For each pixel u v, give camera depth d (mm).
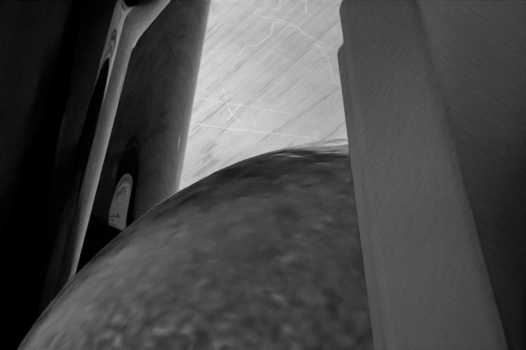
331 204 81
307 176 85
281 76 438
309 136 462
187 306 77
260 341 74
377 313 54
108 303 81
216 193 86
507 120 58
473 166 52
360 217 60
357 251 77
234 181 88
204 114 458
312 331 74
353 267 76
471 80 60
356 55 68
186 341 75
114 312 80
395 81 61
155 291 79
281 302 75
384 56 64
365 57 67
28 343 87
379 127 60
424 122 56
